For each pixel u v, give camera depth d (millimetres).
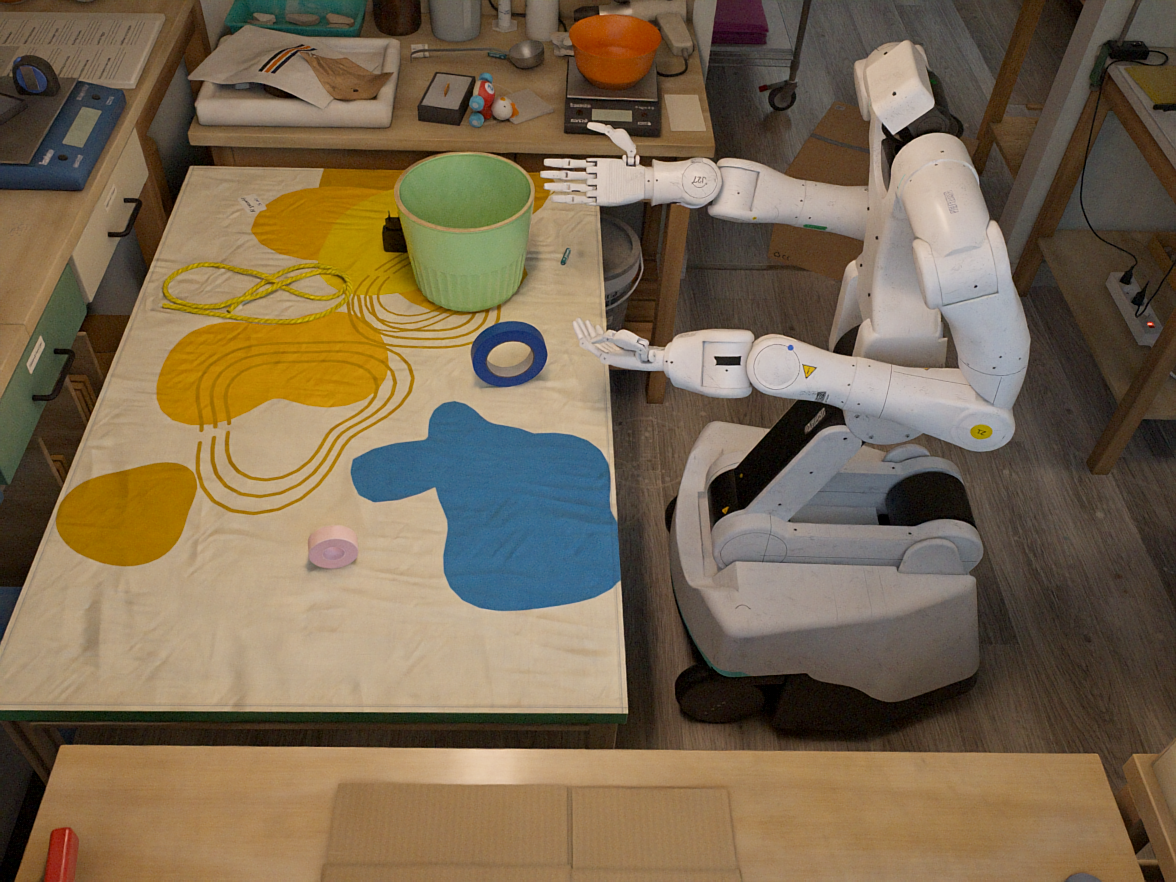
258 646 1467
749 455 2077
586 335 1693
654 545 2567
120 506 1623
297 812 1190
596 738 1487
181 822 1179
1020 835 1198
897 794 1226
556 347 1892
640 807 1198
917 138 1451
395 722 1428
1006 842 1192
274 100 2241
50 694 1409
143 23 2327
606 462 1713
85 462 1680
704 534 2211
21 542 2143
